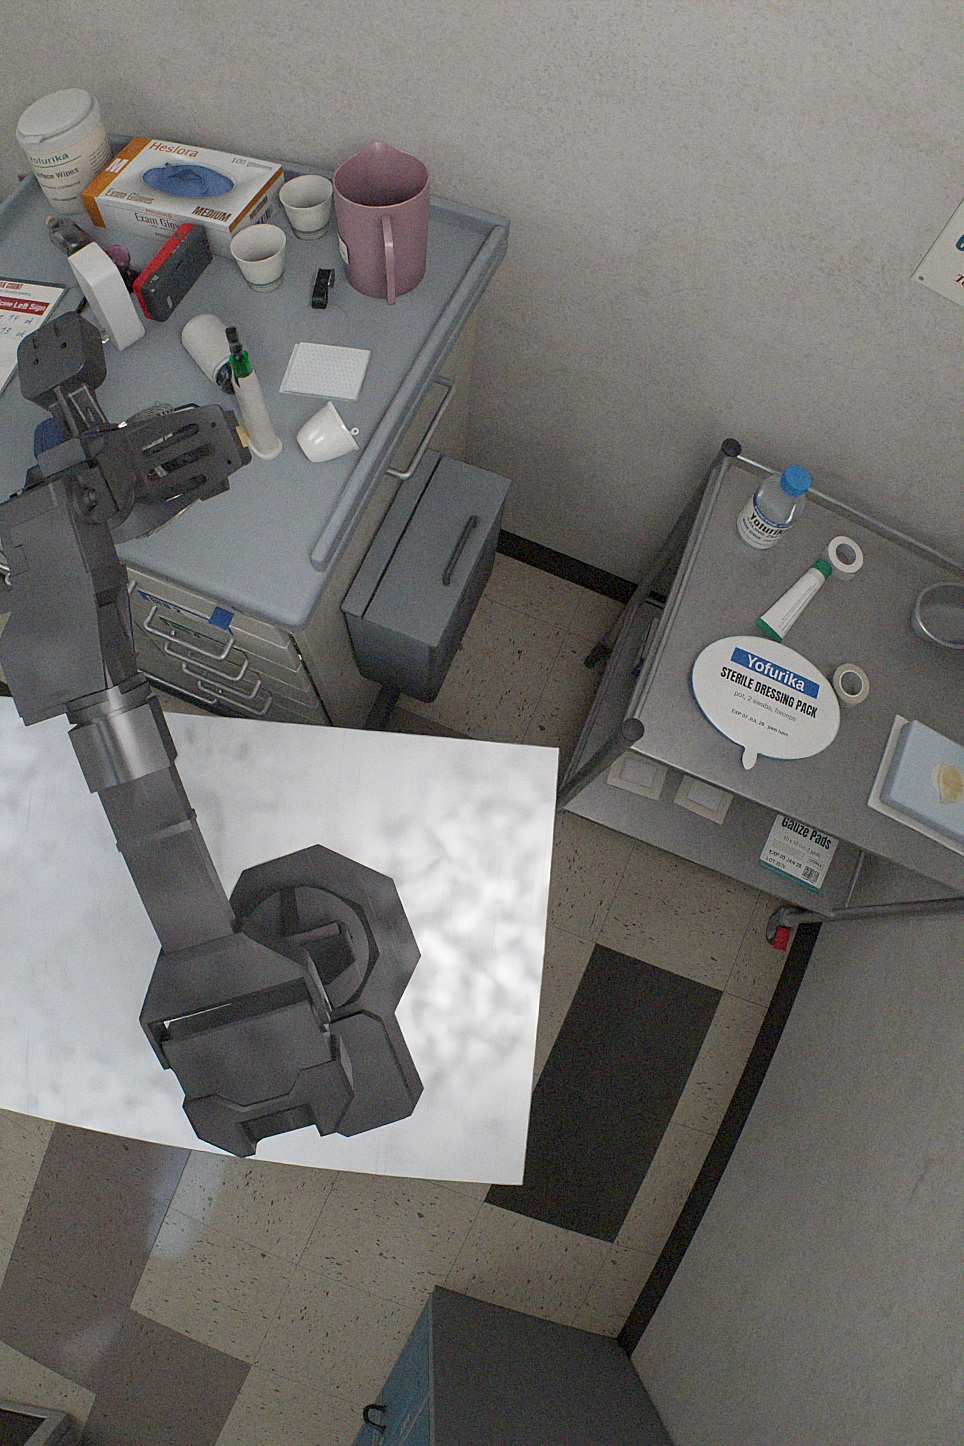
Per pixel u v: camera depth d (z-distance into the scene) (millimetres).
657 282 1039
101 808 933
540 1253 1706
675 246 962
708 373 1172
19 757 941
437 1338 1401
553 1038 1809
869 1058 1328
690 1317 1430
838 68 614
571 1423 1183
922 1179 1008
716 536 1113
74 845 924
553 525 1820
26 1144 1705
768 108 704
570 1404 1261
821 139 711
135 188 936
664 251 979
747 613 1093
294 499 919
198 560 901
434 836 941
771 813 1590
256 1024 468
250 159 949
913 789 1008
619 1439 1155
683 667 1074
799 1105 1493
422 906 926
